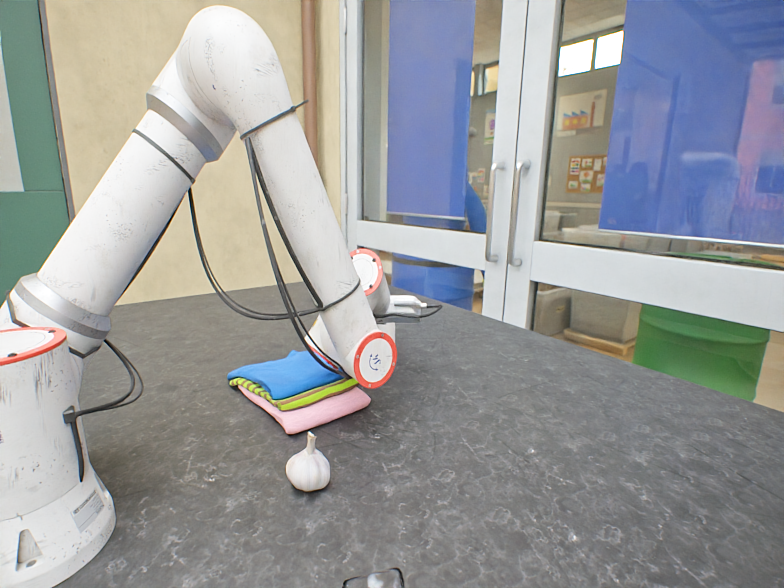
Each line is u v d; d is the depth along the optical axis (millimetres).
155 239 570
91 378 863
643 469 607
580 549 467
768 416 762
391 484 568
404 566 442
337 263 561
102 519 459
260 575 428
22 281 492
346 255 575
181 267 2274
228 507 519
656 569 442
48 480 405
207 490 548
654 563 450
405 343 1102
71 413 419
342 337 605
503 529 494
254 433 680
